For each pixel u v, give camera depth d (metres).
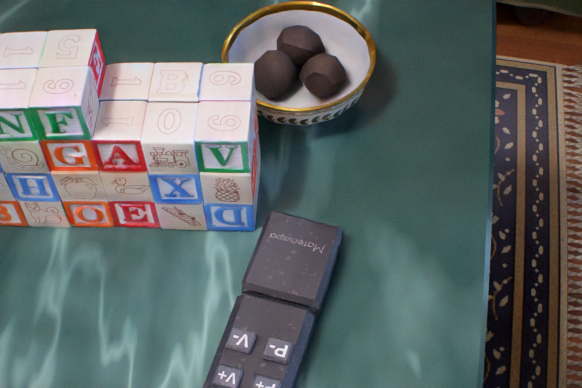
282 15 0.626
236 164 0.518
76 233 0.580
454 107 0.622
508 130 1.167
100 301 0.553
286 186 0.592
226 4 0.686
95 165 0.524
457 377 0.517
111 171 0.528
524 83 1.209
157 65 0.530
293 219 0.553
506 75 1.218
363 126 0.616
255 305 0.523
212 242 0.572
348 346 0.530
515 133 1.164
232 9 0.682
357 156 0.602
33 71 0.492
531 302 1.033
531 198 1.109
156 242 0.574
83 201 0.556
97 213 0.567
